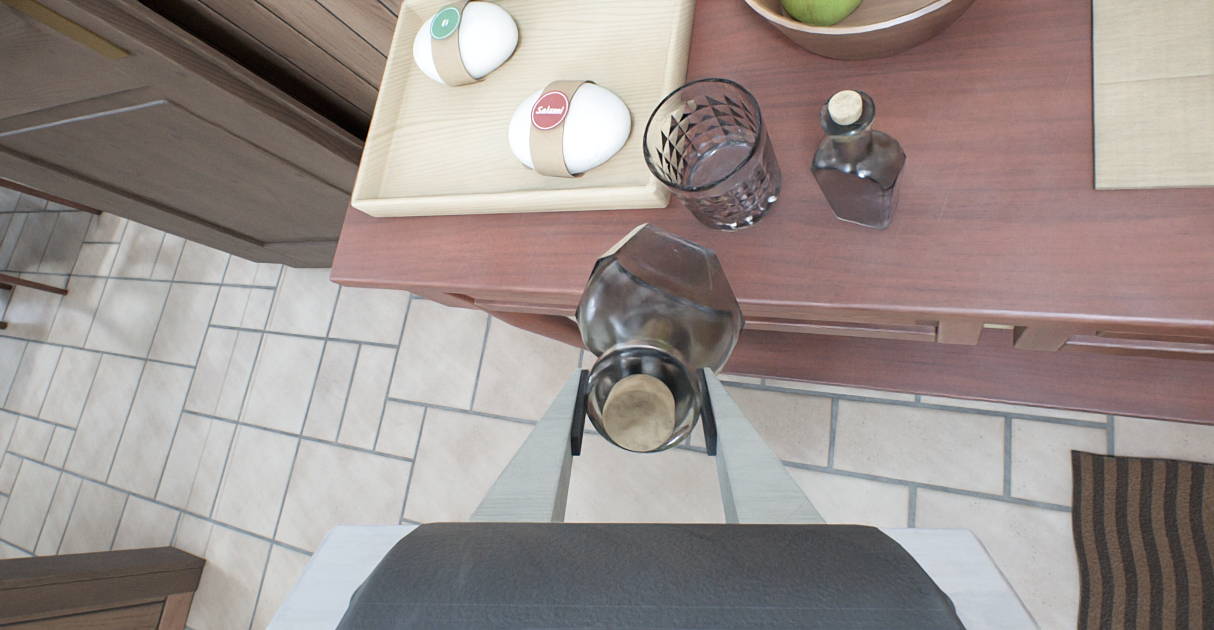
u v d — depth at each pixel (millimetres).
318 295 1903
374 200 639
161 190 1388
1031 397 935
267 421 1848
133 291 2334
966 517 1071
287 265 1941
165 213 1542
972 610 65
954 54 467
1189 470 959
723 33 558
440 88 687
